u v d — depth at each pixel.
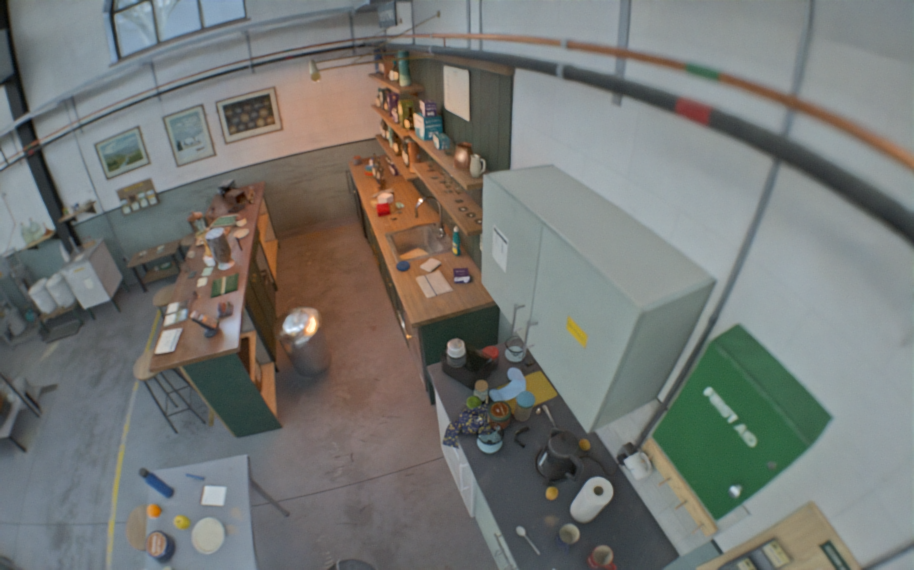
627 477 1.393
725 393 0.730
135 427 2.424
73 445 2.128
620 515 1.266
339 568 1.500
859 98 0.370
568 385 1.139
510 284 1.398
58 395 2.528
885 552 0.321
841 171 0.340
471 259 2.693
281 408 2.735
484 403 1.765
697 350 0.928
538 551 1.182
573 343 1.059
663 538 1.152
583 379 1.044
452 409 1.743
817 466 0.569
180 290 2.446
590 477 1.421
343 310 3.669
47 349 3.037
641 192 1.052
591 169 1.252
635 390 1.021
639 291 0.819
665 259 0.920
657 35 0.788
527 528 1.268
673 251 0.951
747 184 0.695
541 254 1.122
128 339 3.283
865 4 0.272
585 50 0.806
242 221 3.190
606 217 1.103
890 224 0.279
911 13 0.192
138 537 1.366
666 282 0.843
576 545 1.190
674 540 1.111
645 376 0.989
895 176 0.346
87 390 2.652
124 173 3.362
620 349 0.850
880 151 0.273
